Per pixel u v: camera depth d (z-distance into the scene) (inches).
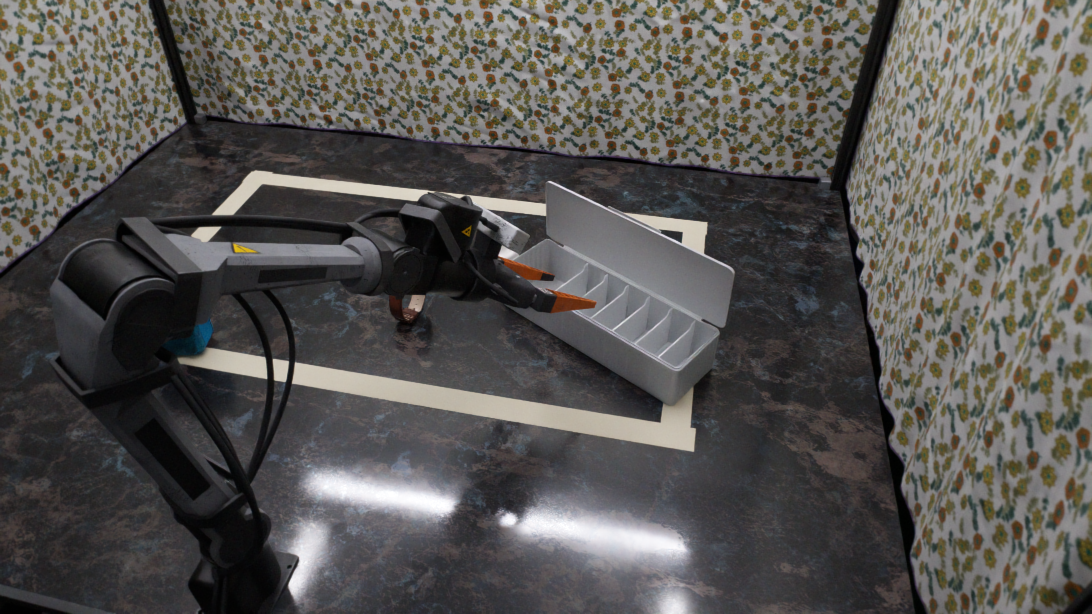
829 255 50.43
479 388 40.92
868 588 31.94
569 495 35.63
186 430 38.47
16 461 36.77
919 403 35.18
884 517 34.68
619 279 44.01
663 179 57.83
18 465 36.58
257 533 24.70
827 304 46.50
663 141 58.21
